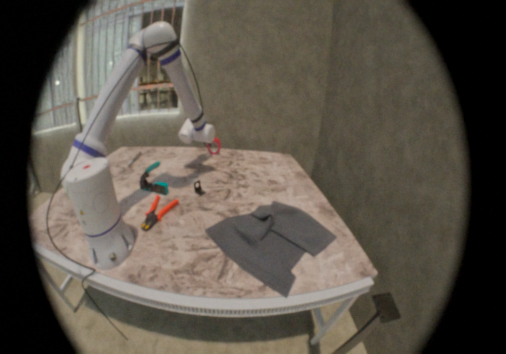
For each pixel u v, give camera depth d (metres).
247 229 0.665
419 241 0.527
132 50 0.473
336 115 1.351
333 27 1.193
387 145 0.786
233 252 0.556
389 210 0.766
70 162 0.359
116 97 0.470
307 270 0.514
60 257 0.332
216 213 0.735
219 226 0.661
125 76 0.478
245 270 0.498
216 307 0.388
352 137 1.142
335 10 1.094
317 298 0.425
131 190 0.792
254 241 0.577
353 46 0.978
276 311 0.421
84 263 0.363
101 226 0.359
